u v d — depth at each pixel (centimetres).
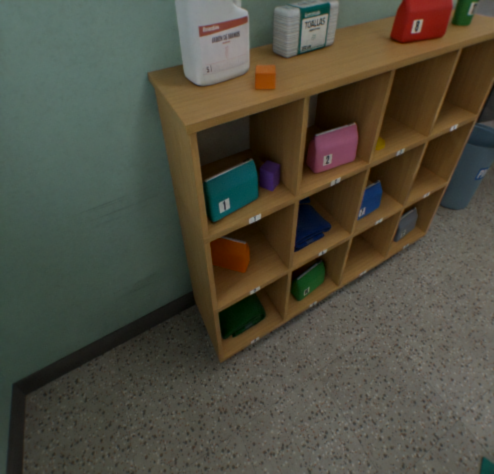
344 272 149.4
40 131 81.3
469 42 97.4
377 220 129.7
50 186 89.6
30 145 81.8
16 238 92.2
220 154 109.5
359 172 104.5
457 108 131.5
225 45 73.9
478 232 177.6
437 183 145.6
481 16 116.5
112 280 118.8
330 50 94.0
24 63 72.6
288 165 92.4
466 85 127.3
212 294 97.4
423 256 166.7
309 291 139.6
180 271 135.5
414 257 166.5
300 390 121.8
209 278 92.6
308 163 103.2
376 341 134.7
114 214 104.9
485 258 164.3
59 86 78.4
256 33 98.0
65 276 107.3
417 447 107.6
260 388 122.9
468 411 114.8
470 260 163.7
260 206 91.4
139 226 112.6
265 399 120.0
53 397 123.4
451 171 143.0
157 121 96.1
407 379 123.3
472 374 123.8
